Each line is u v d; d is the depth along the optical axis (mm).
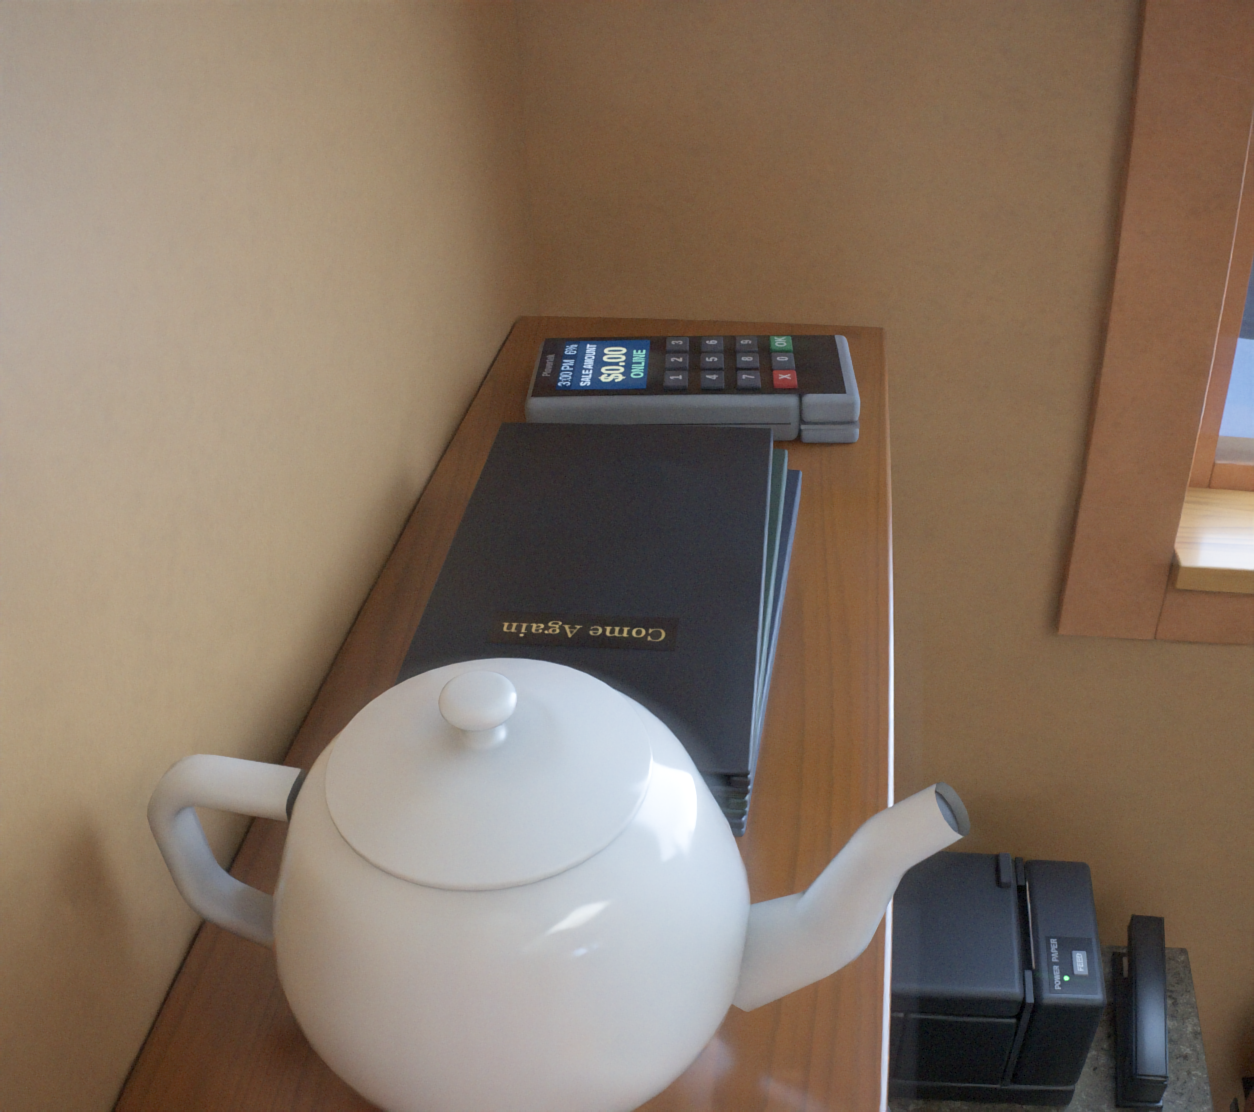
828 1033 378
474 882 292
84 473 343
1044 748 1029
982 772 1054
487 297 745
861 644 530
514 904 293
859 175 788
